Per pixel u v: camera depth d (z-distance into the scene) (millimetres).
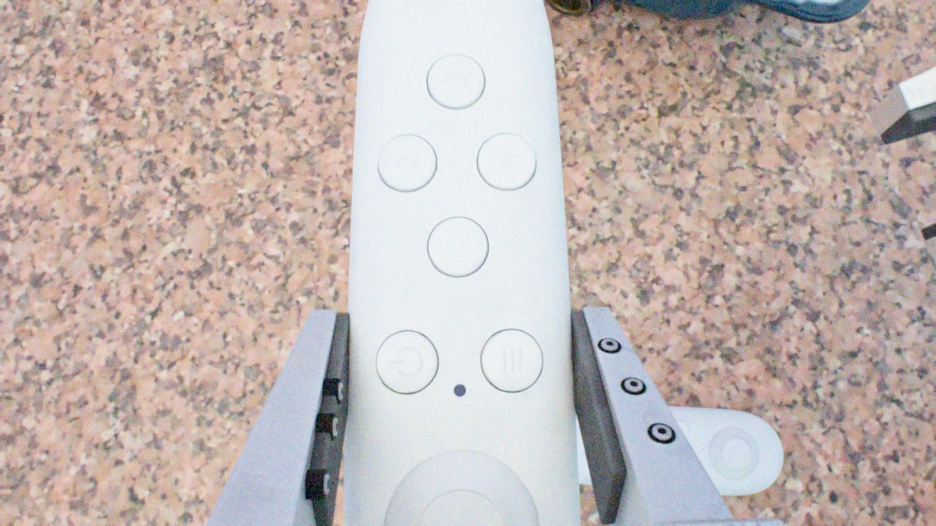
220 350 330
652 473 82
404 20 113
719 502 79
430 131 109
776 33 364
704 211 343
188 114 357
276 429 87
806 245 339
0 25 370
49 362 330
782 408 322
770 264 337
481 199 107
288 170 350
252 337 331
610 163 349
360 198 111
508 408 102
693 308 333
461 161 108
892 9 367
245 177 349
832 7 278
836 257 337
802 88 357
